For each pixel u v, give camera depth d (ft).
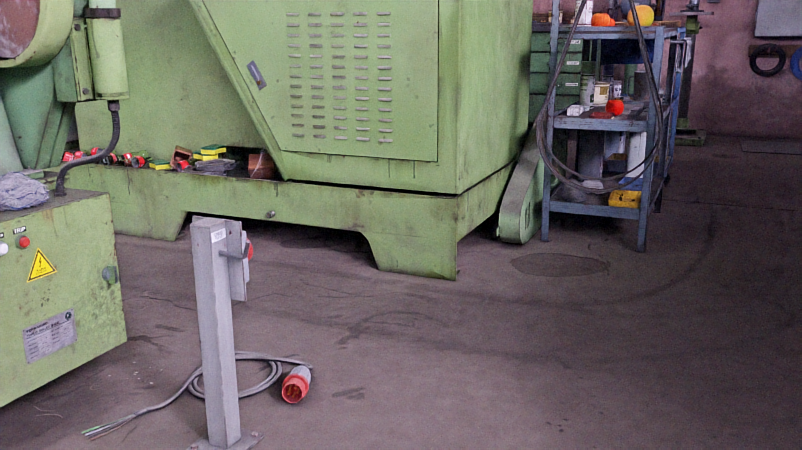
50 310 5.087
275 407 5.636
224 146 10.242
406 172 8.366
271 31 8.628
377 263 8.700
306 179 8.950
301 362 6.285
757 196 12.223
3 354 4.785
